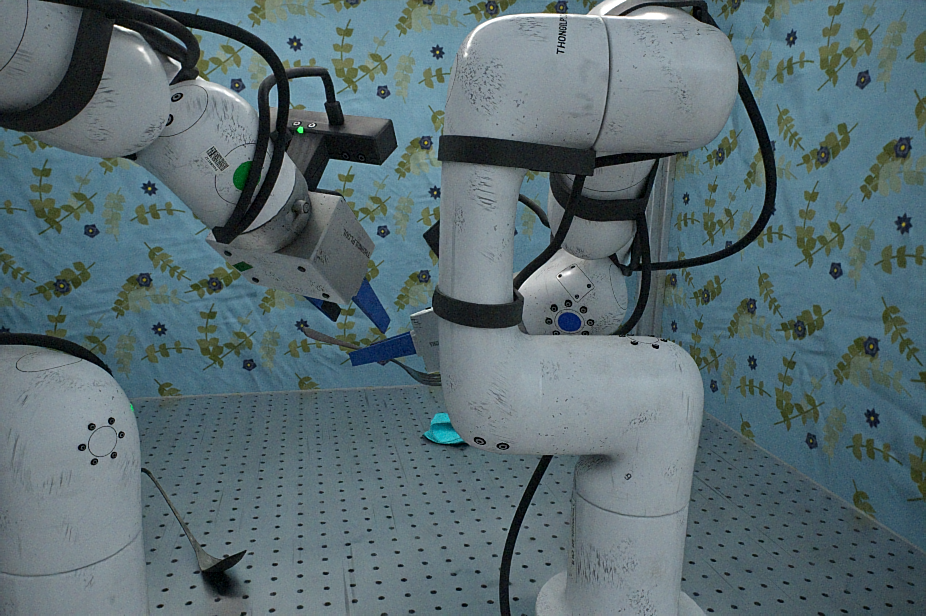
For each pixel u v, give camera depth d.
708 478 0.930
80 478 0.367
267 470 0.920
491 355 0.417
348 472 0.920
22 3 0.315
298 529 0.777
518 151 0.396
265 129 0.442
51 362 0.379
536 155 0.401
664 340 0.460
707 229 1.156
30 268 1.090
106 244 1.107
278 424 1.077
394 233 1.203
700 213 1.175
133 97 0.364
